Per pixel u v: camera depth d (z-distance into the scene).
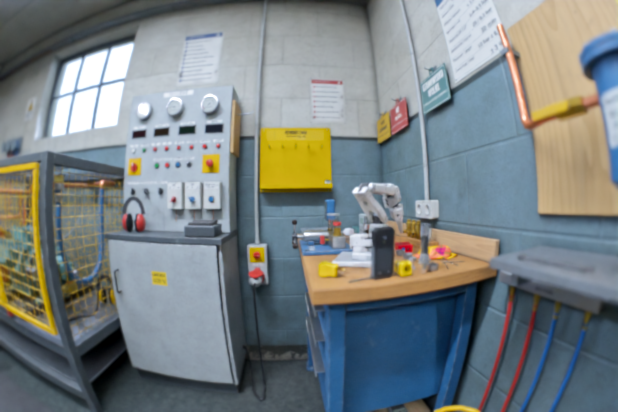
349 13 1.671
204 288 1.085
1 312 0.513
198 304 1.077
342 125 1.619
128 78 1.475
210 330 1.075
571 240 0.359
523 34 0.424
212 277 1.092
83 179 1.253
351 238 0.791
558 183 0.394
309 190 1.571
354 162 1.615
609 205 0.252
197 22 1.548
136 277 1.046
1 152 1.161
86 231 1.346
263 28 1.554
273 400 1.076
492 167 0.651
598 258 0.256
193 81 1.528
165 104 1.294
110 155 1.442
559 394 0.242
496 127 0.620
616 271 0.179
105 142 1.440
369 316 0.643
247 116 1.559
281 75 1.594
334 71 1.632
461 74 0.754
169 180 1.281
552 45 0.344
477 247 0.684
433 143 1.000
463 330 0.624
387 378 0.640
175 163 1.288
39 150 1.342
